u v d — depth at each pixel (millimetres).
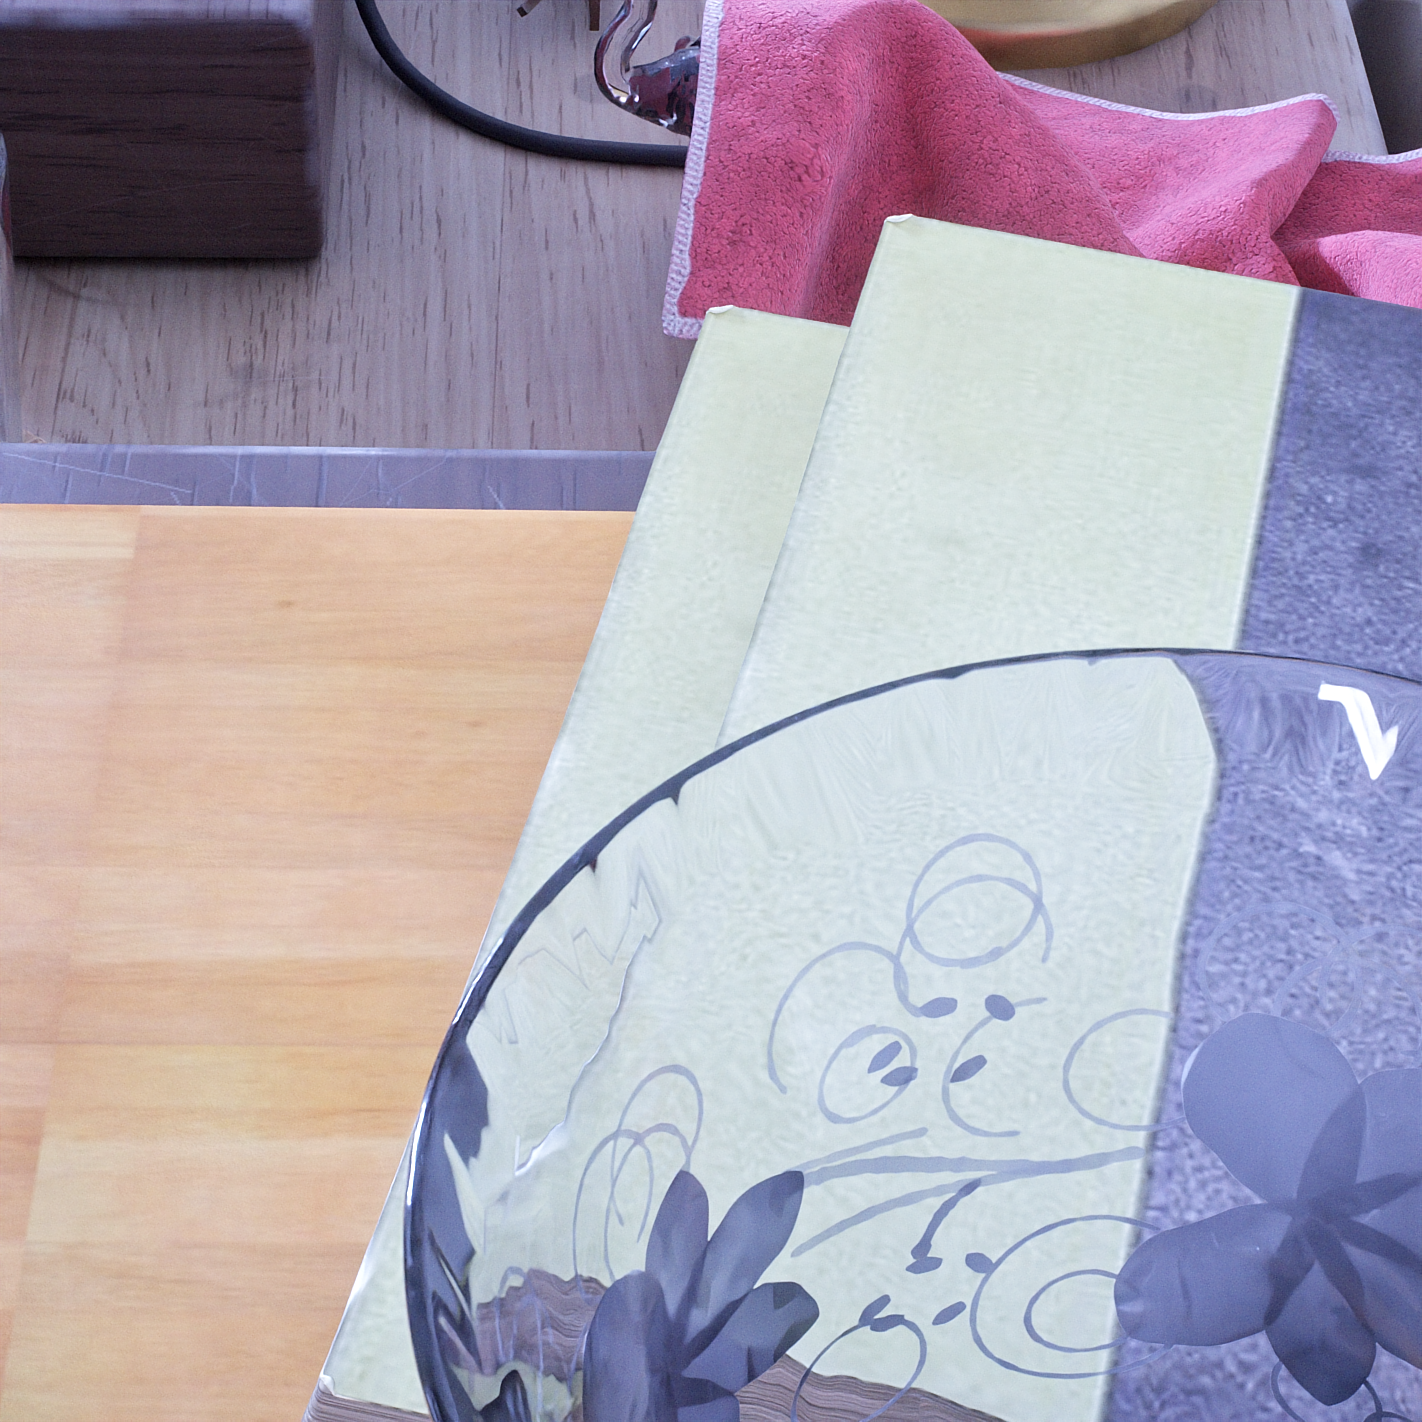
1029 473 379
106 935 398
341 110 888
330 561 447
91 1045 386
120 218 824
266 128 809
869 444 381
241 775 418
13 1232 367
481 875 407
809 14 754
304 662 433
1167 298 403
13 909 401
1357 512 378
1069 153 755
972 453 381
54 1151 375
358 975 395
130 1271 364
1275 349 397
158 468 462
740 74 746
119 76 799
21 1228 368
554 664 434
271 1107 381
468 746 423
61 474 461
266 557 447
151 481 460
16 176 815
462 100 893
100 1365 355
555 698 429
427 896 404
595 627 439
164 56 796
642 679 377
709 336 421
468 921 402
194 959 396
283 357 813
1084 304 401
